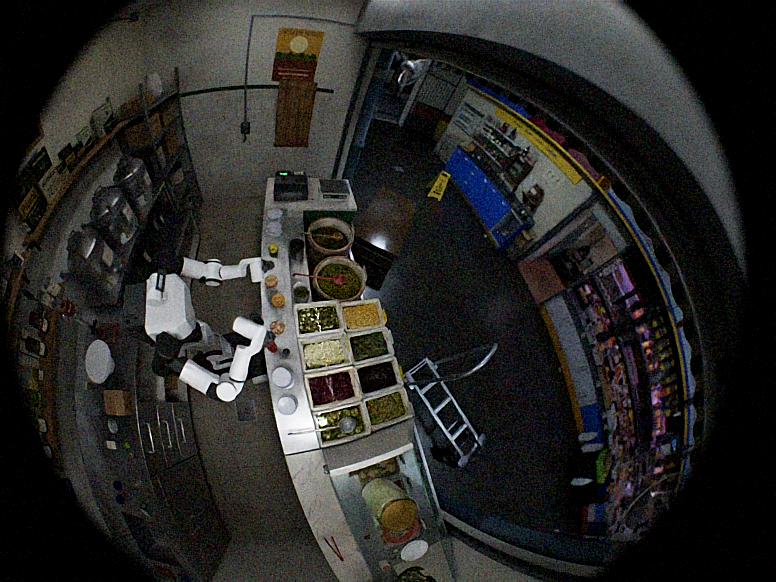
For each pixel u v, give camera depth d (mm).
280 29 936
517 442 1997
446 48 619
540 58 200
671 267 327
